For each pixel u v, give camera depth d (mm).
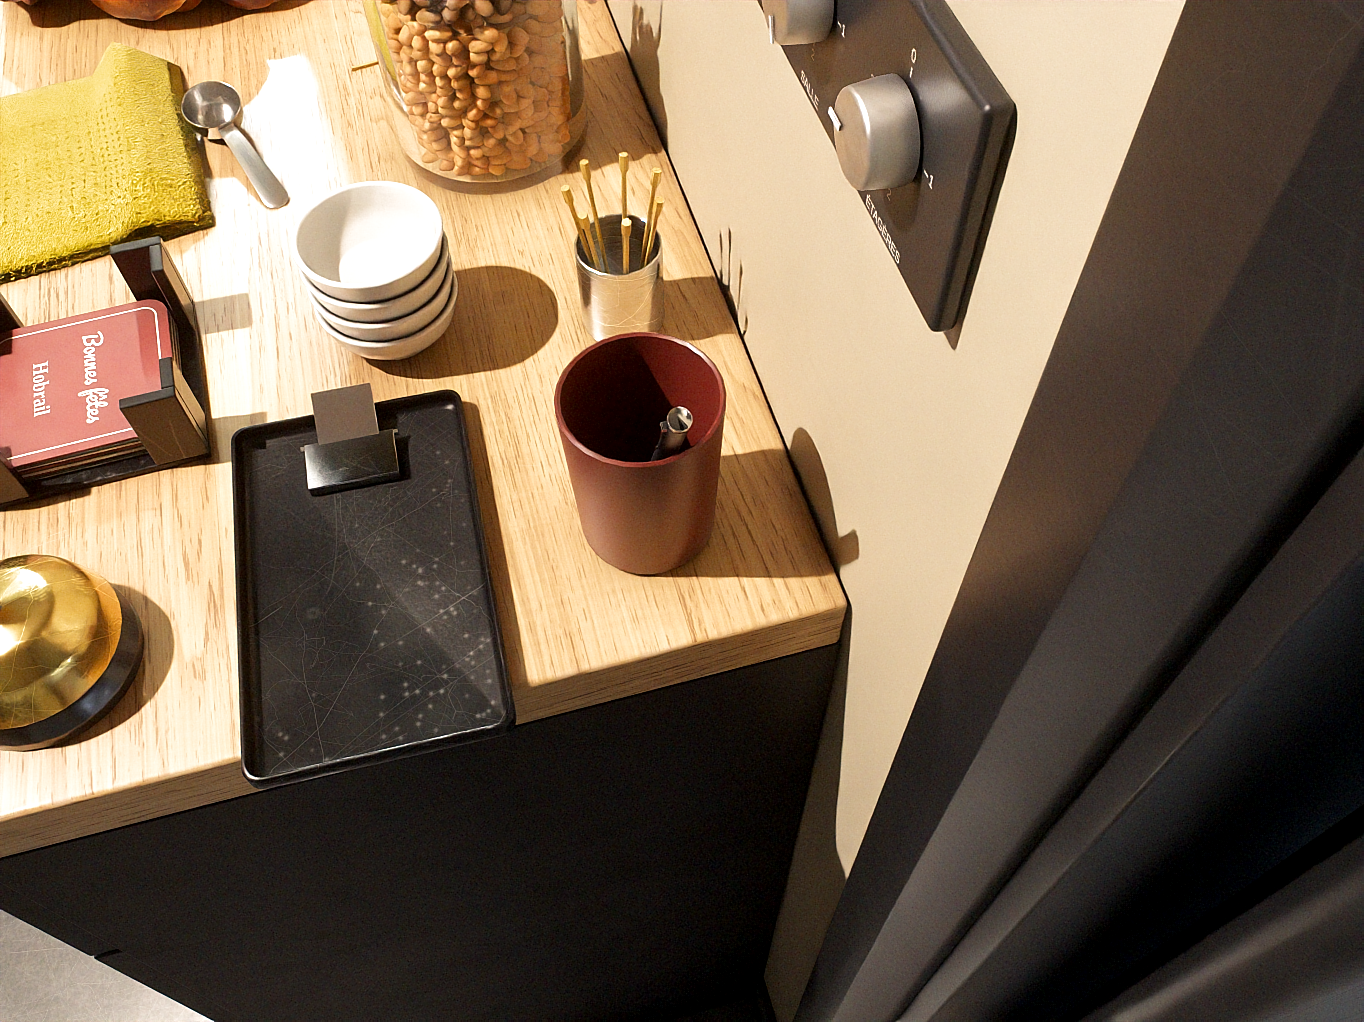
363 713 508
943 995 536
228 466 585
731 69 532
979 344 338
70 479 577
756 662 562
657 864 789
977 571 335
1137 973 475
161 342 607
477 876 709
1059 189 275
